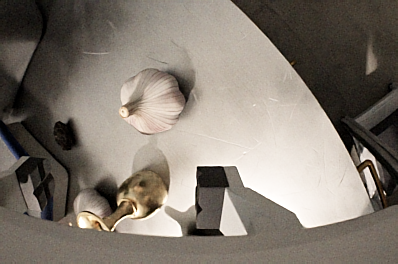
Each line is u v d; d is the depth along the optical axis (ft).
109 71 0.805
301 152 0.649
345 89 2.843
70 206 1.087
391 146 2.053
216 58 0.670
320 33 2.773
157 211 0.794
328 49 2.794
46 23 0.876
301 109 0.621
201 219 0.262
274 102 0.645
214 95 0.700
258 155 0.698
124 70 0.783
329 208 0.651
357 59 2.643
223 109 0.701
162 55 0.723
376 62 2.507
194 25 0.665
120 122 0.838
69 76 0.881
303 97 0.611
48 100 0.964
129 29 0.739
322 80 2.951
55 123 0.900
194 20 0.661
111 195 0.945
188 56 0.697
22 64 0.893
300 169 0.661
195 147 0.761
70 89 0.894
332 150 0.613
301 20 2.825
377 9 2.179
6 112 1.046
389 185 2.142
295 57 3.015
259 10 3.008
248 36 0.622
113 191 0.935
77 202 0.858
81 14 0.793
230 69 0.665
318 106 0.601
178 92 0.651
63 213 1.088
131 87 0.635
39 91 0.980
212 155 0.748
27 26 0.745
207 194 0.250
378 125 2.293
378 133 2.140
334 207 0.644
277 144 0.670
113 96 0.823
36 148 1.001
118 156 0.878
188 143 0.766
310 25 2.796
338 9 2.531
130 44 0.751
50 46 0.891
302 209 0.685
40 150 1.007
